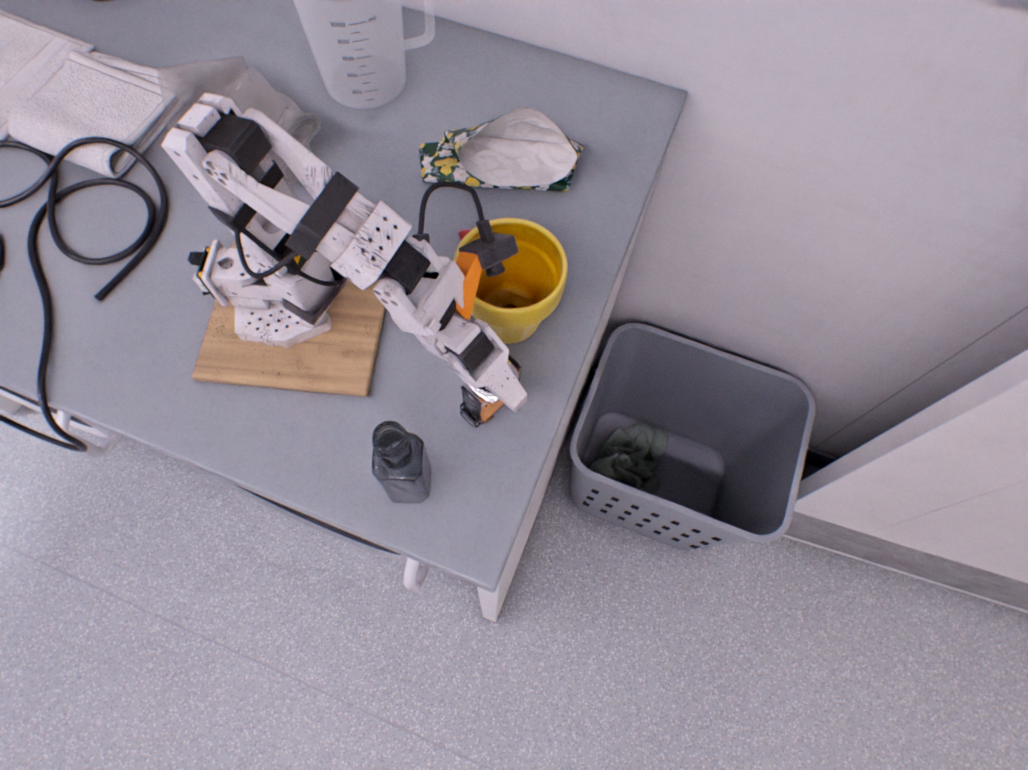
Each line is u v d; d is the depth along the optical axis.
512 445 0.618
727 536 1.160
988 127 0.706
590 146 0.766
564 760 1.300
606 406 1.521
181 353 0.650
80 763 1.283
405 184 0.739
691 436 1.519
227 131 0.424
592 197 0.737
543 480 0.923
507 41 0.833
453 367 0.523
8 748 1.290
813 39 0.695
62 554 1.440
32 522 1.466
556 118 0.783
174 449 0.611
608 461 1.449
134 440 0.625
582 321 0.673
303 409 0.629
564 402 0.637
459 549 0.579
